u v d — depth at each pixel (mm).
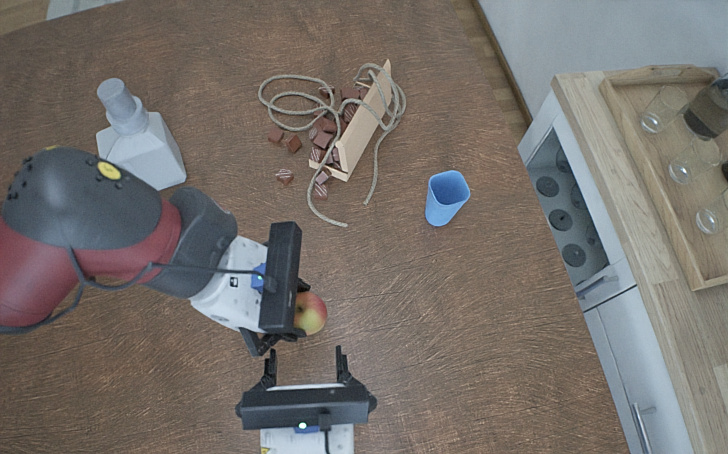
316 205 824
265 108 891
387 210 824
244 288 466
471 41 1953
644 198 769
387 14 986
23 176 296
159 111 886
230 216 425
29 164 299
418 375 728
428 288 777
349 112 833
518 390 724
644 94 841
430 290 776
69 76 917
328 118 886
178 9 984
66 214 304
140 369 721
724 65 869
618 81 830
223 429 695
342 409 415
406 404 713
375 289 774
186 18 974
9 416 688
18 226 301
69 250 318
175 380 717
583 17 1316
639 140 775
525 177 854
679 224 721
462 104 906
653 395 753
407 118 891
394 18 982
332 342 743
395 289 775
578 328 760
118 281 768
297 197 828
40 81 913
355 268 786
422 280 781
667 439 727
